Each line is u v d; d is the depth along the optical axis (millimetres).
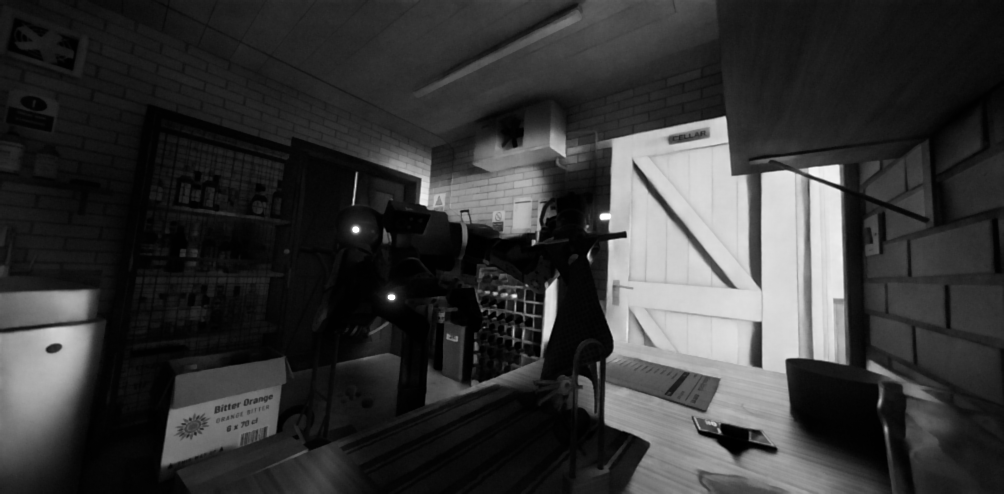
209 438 936
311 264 2924
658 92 2225
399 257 502
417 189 3624
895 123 422
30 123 1654
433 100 2699
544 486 284
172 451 874
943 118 403
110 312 1871
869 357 690
